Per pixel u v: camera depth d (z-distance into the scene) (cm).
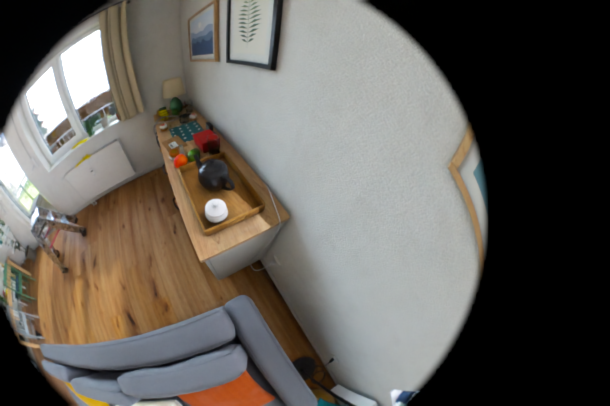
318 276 62.9
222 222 62.0
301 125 39.7
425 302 13.5
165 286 119.3
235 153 85.5
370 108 18.6
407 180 17.8
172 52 82.2
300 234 65.7
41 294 73.9
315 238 56.7
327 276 56.5
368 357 33.9
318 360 84.8
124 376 25.6
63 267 102.8
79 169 110.3
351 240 39.5
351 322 46.2
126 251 132.5
